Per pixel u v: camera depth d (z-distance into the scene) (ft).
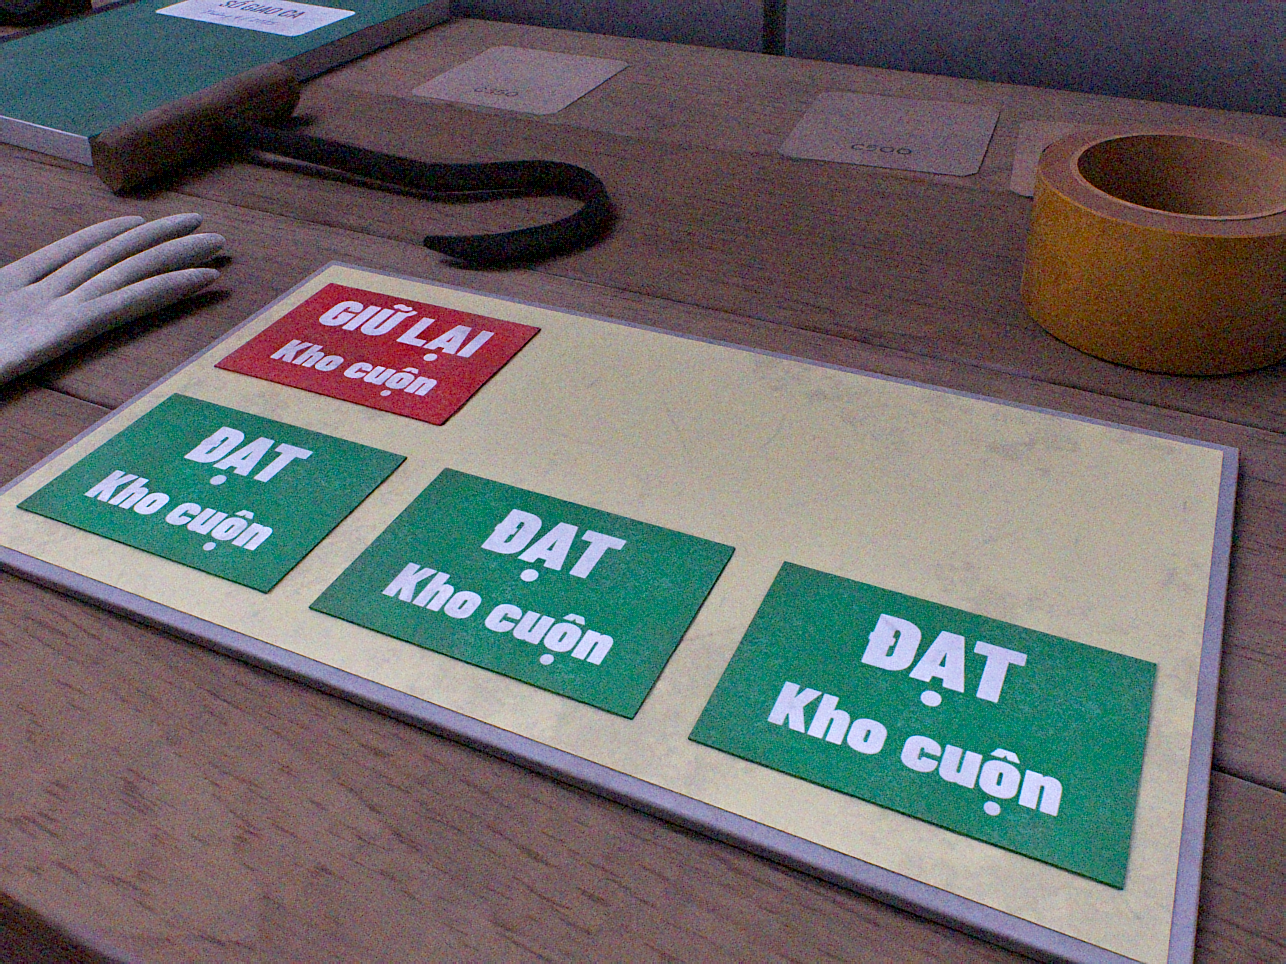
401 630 1.065
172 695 1.036
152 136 1.946
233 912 0.859
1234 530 1.169
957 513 1.179
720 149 2.044
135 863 0.896
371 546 1.163
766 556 1.136
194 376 1.444
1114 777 0.907
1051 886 0.836
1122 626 1.043
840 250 1.701
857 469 1.244
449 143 2.097
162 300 1.585
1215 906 0.837
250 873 0.885
